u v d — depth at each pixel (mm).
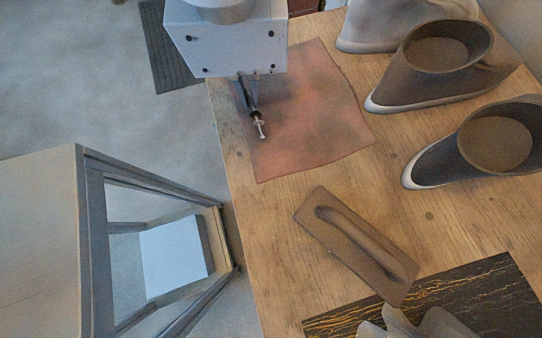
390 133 348
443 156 246
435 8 319
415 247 295
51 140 1275
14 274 280
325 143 342
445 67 277
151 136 1285
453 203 314
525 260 292
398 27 347
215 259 941
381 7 311
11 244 291
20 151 1253
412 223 305
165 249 860
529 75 382
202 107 1347
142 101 1359
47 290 274
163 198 1171
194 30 195
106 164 396
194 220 894
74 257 285
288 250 294
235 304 1018
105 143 1270
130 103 1354
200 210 1006
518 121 249
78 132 1291
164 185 572
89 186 338
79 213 305
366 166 331
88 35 1517
